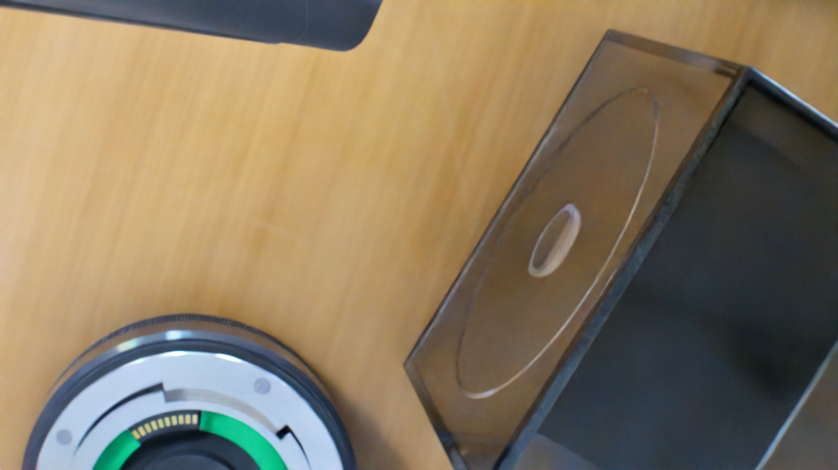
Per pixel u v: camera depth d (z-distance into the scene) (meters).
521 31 0.293
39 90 0.281
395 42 0.290
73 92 0.282
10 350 0.290
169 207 0.289
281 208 0.292
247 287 0.294
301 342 0.298
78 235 0.288
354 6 0.101
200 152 0.288
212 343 0.277
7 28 0.278
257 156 0.290
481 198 0.298
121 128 0.285
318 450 0.281
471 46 0.292
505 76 0.294
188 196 0.289
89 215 0.287
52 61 0.281
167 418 0.272
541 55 0.294
